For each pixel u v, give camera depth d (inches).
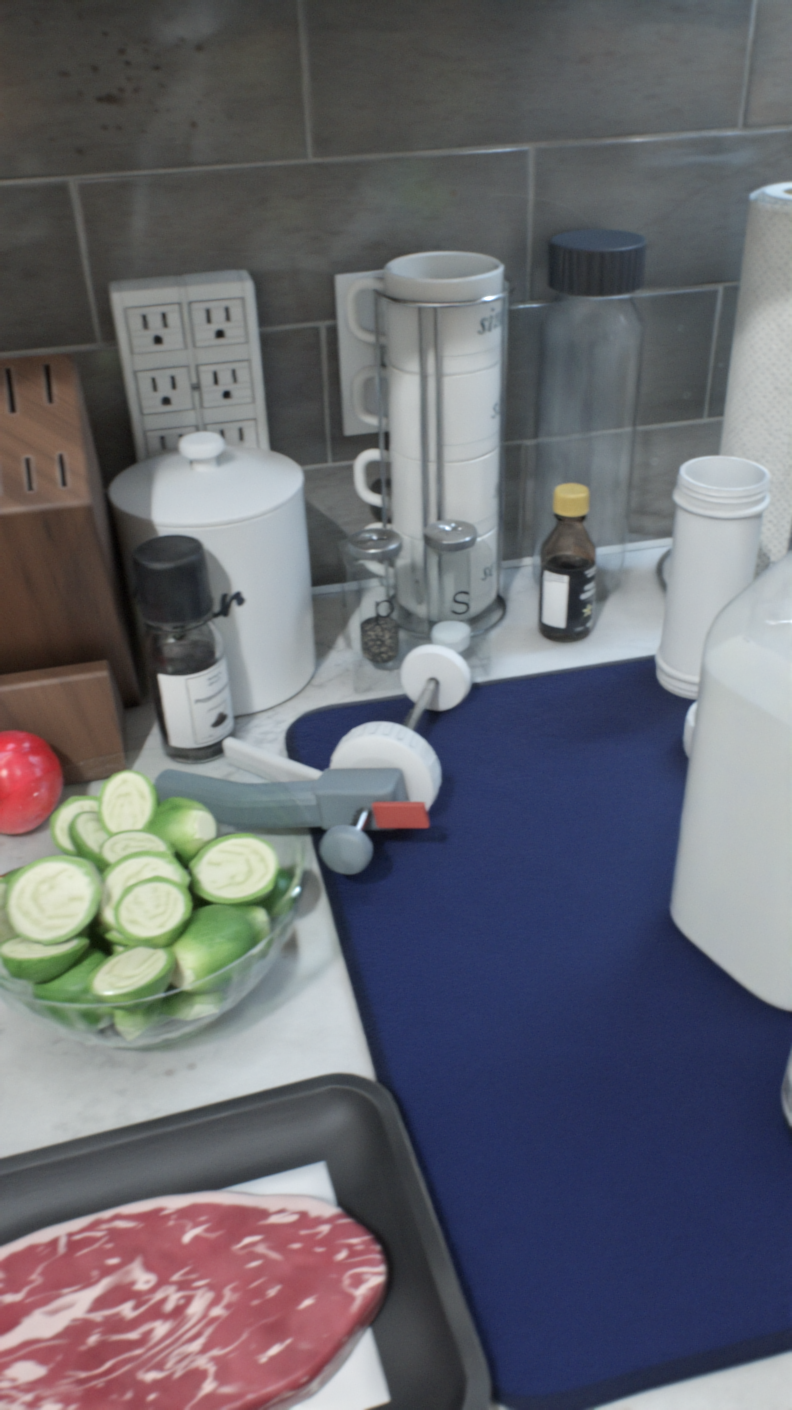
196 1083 20.71
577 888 24.39
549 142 30.59
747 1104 19.80
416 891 24.47
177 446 31.21
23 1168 18.52
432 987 22.22
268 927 21.83
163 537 26.92
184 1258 17.02
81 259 29.43
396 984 22.31
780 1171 18.71
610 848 25.42
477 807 26.76
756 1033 21.06
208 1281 16.73
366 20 28.02
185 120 28.27
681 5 29.51
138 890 20.41
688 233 32.76
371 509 35.07
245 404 31.05
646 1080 20.27
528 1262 17.56
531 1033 21.22
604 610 34.66
